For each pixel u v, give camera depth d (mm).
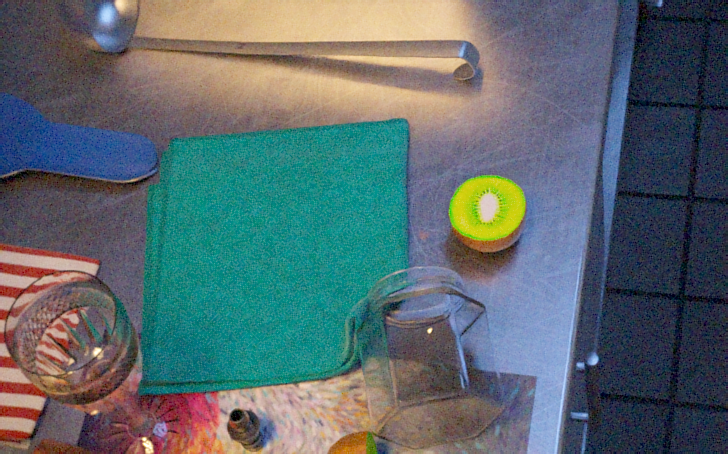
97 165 1115
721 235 2016
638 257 2019
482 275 1029
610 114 1937
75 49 1186
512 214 1008
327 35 1154
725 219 2027
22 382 1035
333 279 1034
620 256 2024
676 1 2220
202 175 1095
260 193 1079
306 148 1098
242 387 1006
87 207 1109
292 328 1020
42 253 1086
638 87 2155
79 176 1105
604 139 1095
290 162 1089
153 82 1157
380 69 1130
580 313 1011
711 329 1951
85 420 1019
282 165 1089
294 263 1045
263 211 1071
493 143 1081
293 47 1139
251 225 1067
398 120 1096
